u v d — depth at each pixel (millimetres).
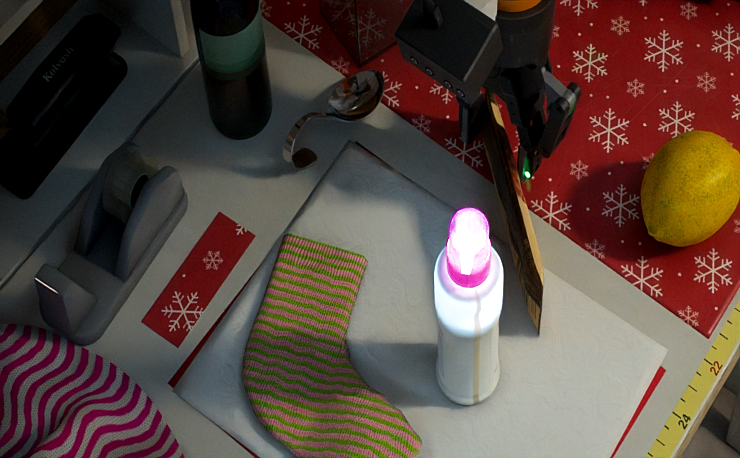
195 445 1182
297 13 1388
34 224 1279
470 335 1120
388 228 1276
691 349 1223
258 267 1259
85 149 1315
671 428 1189
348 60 1362
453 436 1185
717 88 1347
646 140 1321
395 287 1249
